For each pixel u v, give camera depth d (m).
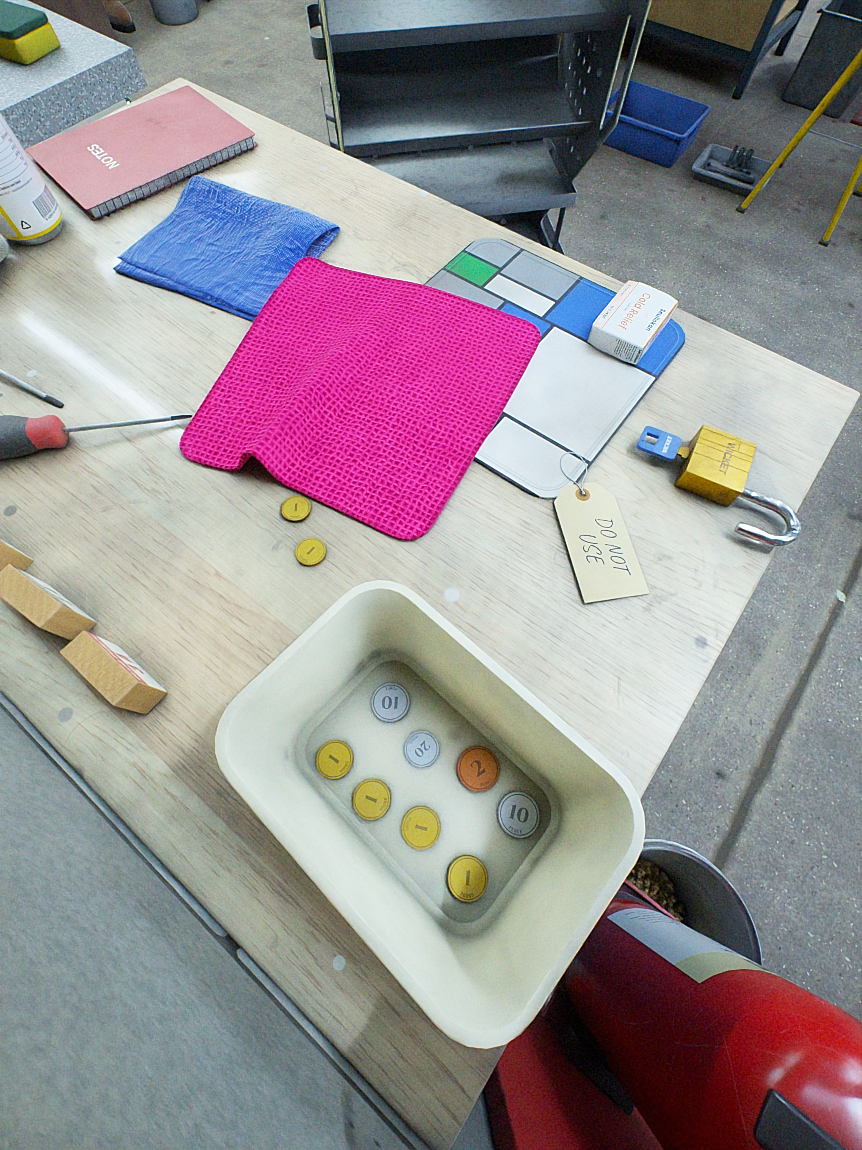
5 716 0.307
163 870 0.290
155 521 0.372
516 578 0.353
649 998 0.375
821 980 0.989
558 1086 0.400
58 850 0.233
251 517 0.373
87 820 0.273
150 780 0.299
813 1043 0.279
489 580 0.352
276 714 0.263
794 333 1.720
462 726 0.309
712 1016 0.314
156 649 0.332
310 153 0.569
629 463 0.393
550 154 1.530
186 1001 0.209
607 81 1.175
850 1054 0.274
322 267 0.482
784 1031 0.288
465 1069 0.246
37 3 2.154
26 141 0.640
